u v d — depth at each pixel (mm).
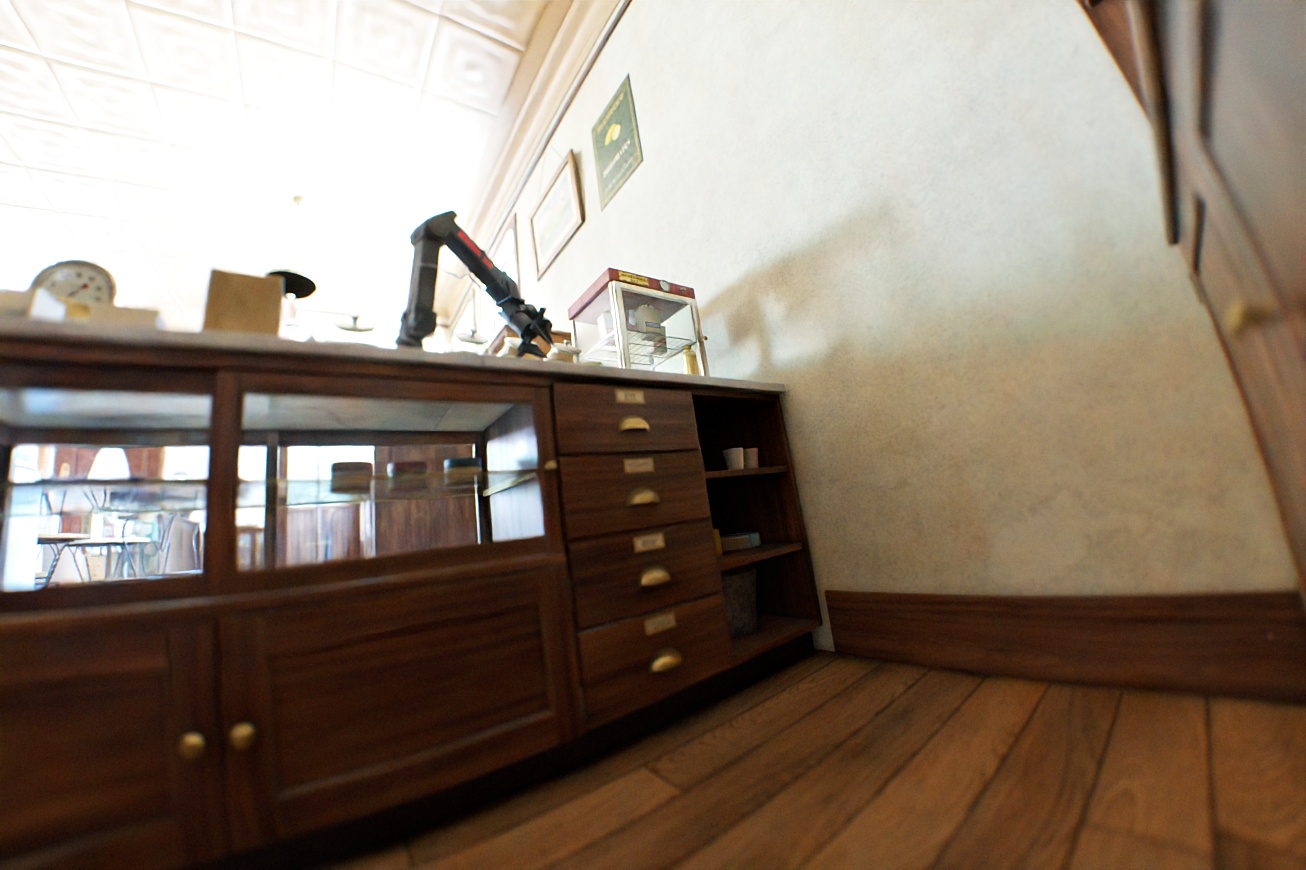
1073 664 859
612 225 2545
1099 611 831
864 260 1311
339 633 672
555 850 639
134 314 665
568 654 879
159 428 991
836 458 1380
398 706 696
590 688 885
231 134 3082
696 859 589
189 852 483
